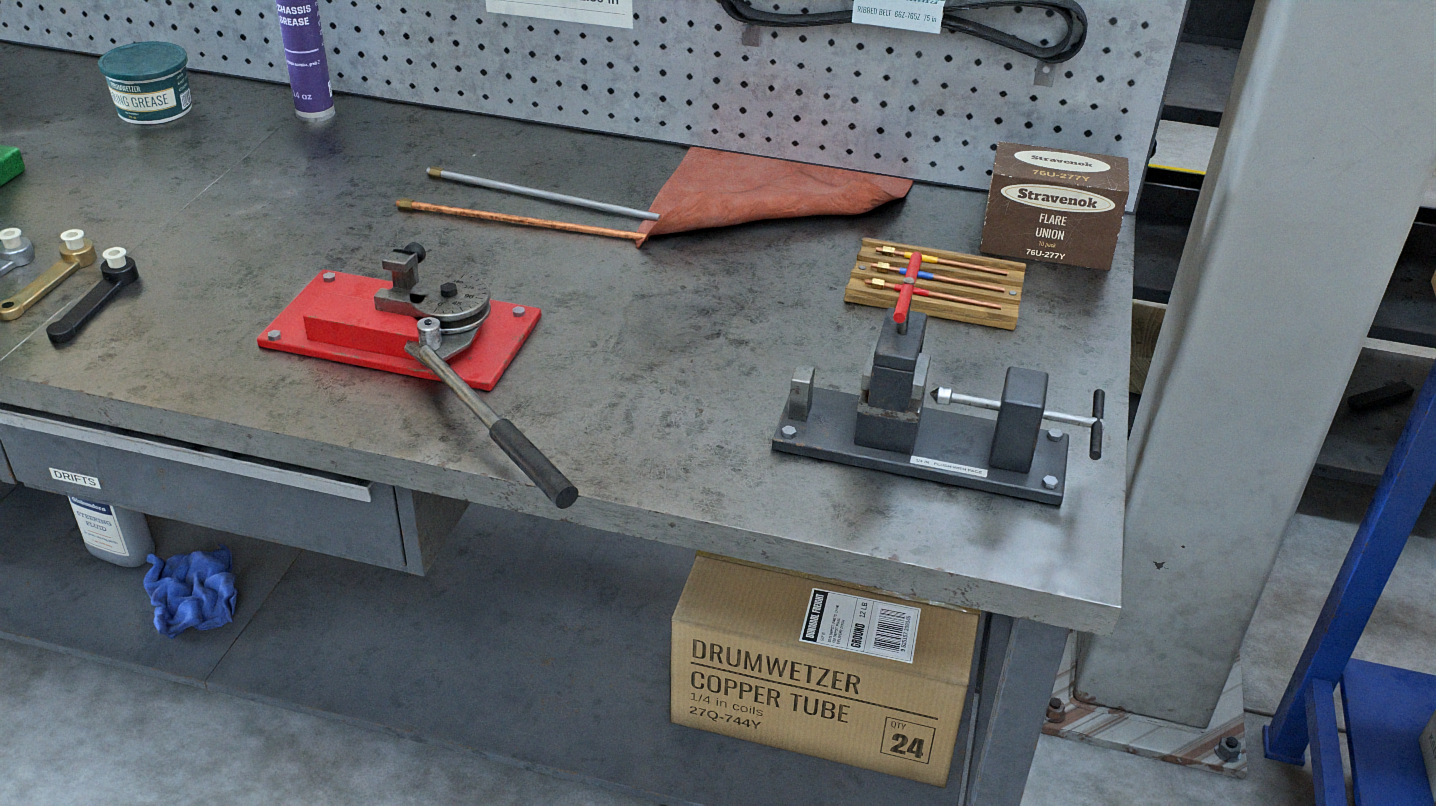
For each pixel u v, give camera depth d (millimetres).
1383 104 1503
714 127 1821
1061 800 2080
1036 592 1193
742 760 1856
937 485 1300
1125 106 1653
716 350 1468
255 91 1947
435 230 1652
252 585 2091
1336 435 2575
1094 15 1597
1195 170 3774
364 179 1749
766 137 1809
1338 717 2228
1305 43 1486
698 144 1843
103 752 2096
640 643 2020
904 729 1778
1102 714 2190
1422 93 1485
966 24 1625
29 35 2036
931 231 1687
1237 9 2058
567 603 2081
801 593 1813
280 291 1533
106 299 1501
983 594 1211
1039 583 1198
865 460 1310
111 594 2066
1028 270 1620
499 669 1972
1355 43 1472
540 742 1869
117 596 2063
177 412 1354
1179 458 1860
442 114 1907
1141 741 2148
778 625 1765
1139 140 1674
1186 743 2148
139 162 1766
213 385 1390
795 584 1825
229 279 1550
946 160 1760
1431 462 1759
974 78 1683
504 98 1881
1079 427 1379
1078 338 1508
